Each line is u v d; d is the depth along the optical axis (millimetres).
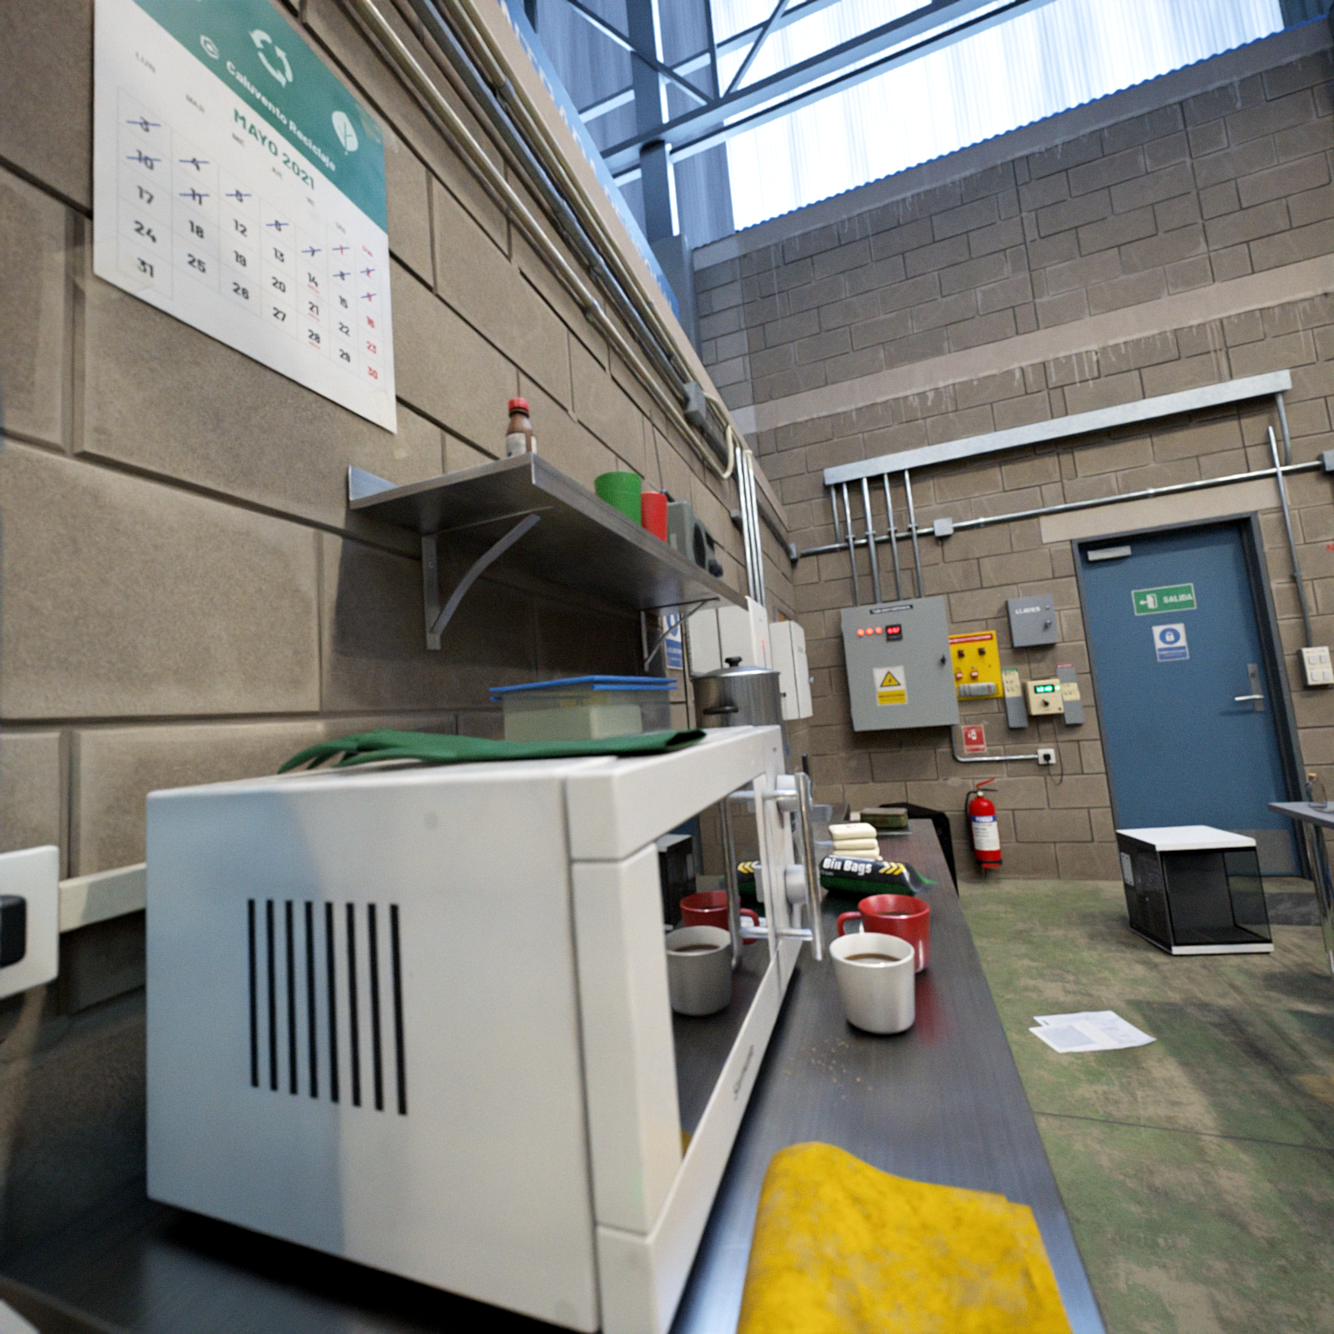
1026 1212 326
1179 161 3548
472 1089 297
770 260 4402
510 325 1028
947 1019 527
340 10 733
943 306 3963
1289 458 3253
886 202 4128
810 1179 331
